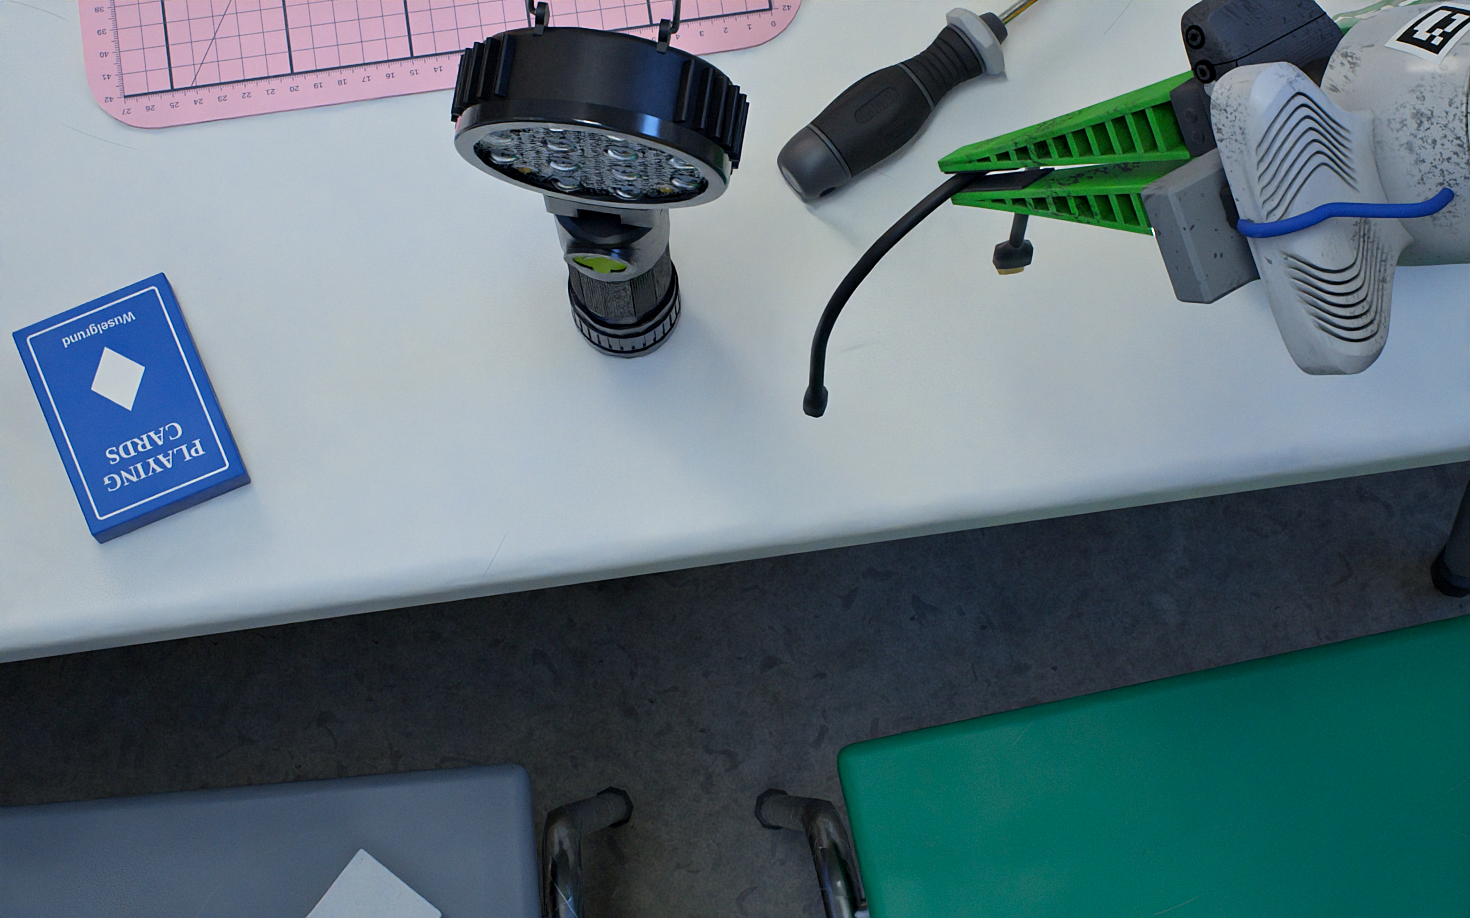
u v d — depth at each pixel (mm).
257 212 1553
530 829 1789
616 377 1536
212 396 1517
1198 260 1054
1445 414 1527
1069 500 1528
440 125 1560
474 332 1541
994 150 1197
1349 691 1794
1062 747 1790
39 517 1526
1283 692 1795
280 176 1556
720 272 1545
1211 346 1535
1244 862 1777
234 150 1559
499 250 1548
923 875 1778
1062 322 1538
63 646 1528
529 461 1528
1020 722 1793
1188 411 1529
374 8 1569
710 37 1565
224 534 1523
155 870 1783
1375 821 1780
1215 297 1058
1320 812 1782
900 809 1785
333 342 1540
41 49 1570
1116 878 1776
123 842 1786
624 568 1530
